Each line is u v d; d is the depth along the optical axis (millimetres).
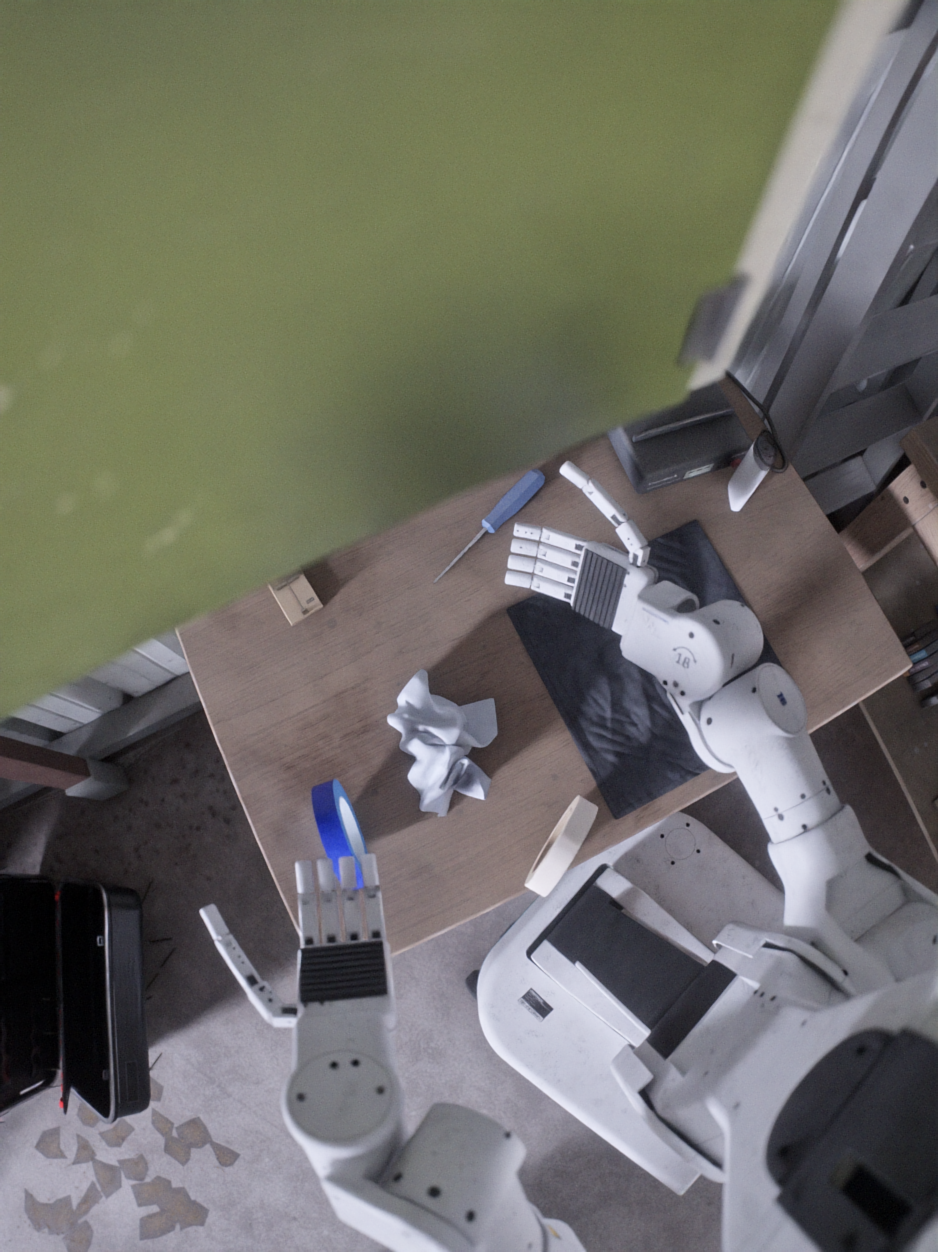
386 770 851
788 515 941
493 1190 400
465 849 826
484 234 167
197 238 129
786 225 247
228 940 587
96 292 128
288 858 822
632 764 852
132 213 116
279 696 875
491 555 924
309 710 870
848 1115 303
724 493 949
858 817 1545
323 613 903
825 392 947
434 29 108
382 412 220
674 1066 620
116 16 85
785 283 1122
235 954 578
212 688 877
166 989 1443
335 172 130
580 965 1008
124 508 198
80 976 1423
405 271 168
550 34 118
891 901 609
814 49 144
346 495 256
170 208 119
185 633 897
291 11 95
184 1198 1309
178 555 236
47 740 1417
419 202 148
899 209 665
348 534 284
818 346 906
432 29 108
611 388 273
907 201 650
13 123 91
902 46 597
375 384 206
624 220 183
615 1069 694
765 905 1143
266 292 153
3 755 1092
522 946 1130
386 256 160
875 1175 381
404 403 221
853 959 557
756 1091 422
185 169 113
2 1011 1203
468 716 862
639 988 834
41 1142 1334
